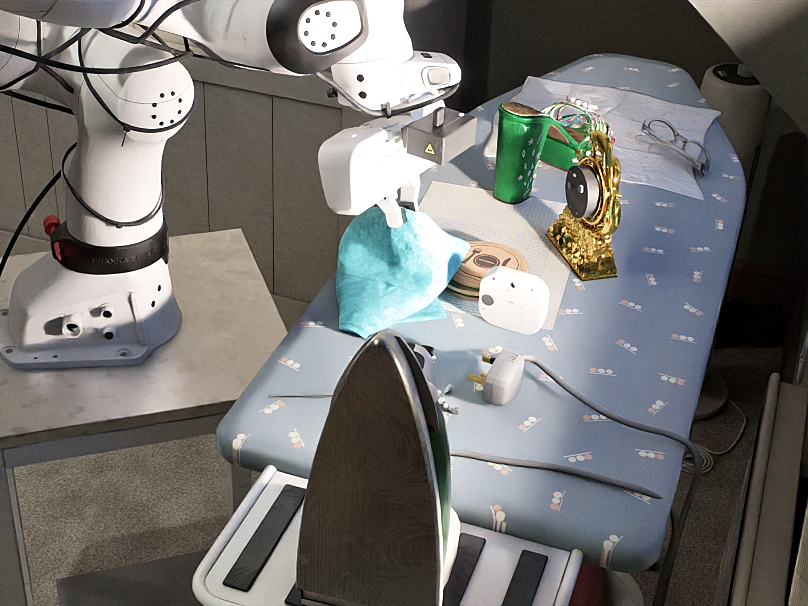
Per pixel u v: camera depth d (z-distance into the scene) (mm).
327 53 1221
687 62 2840
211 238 1724
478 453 1195
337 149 1287
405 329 1375
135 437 1412
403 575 986
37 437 1367
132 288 1450
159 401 1418
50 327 1456
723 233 1593
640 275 1495
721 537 2422
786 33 2039
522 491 1163
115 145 1324
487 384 1244
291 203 2618
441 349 1347
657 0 2791
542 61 2954
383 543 973
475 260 1462
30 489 2436
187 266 1661
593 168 1456
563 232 1522
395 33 1285
